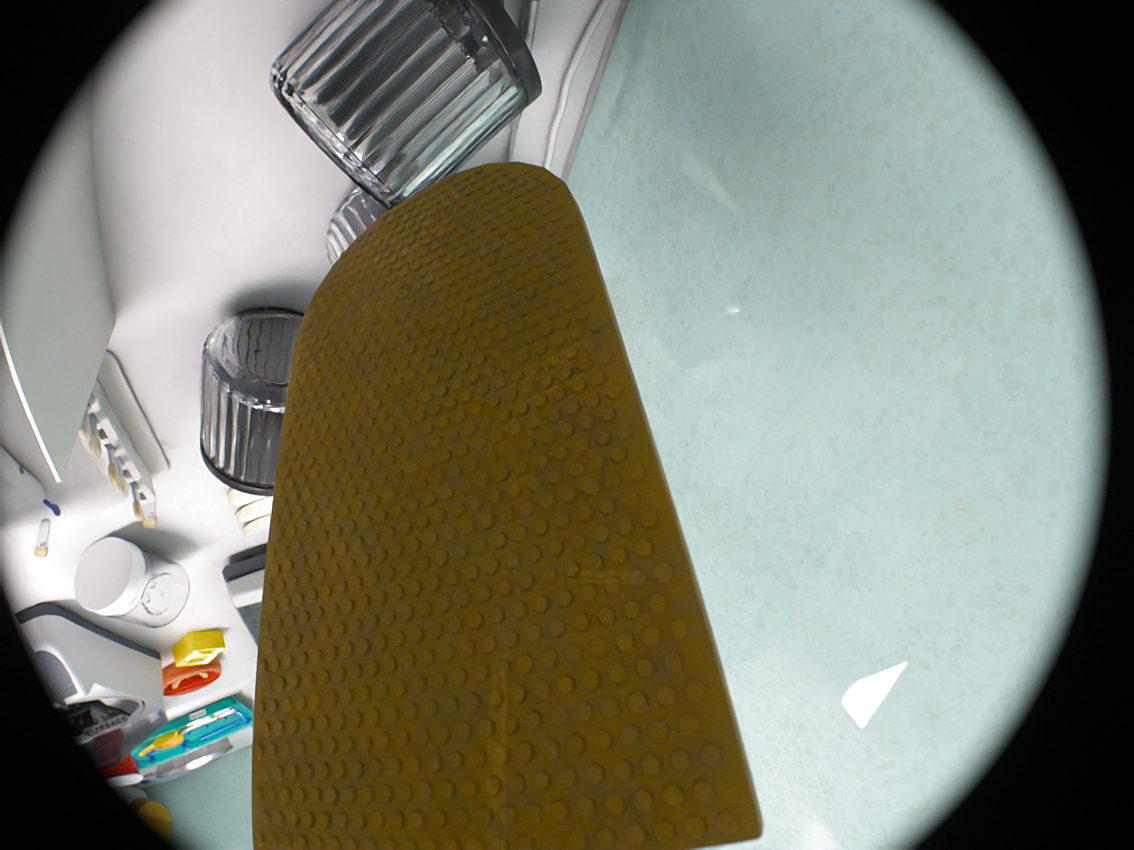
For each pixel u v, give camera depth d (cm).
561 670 7.5
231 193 27.1
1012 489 20.7
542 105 34.1
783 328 28.8
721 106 28.0
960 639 23.9
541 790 6.8
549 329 10.6
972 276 20.3
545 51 31.0
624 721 6.8
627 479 8.4
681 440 37.5
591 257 11.1
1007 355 19.8
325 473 11.6
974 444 21.8
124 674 50.0
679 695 6.6
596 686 7.1
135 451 35.1
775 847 38.9
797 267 27.1
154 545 45.4
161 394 34.1
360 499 10.8
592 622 7.6
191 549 49.2
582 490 8.7
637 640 7.2
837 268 25.4
